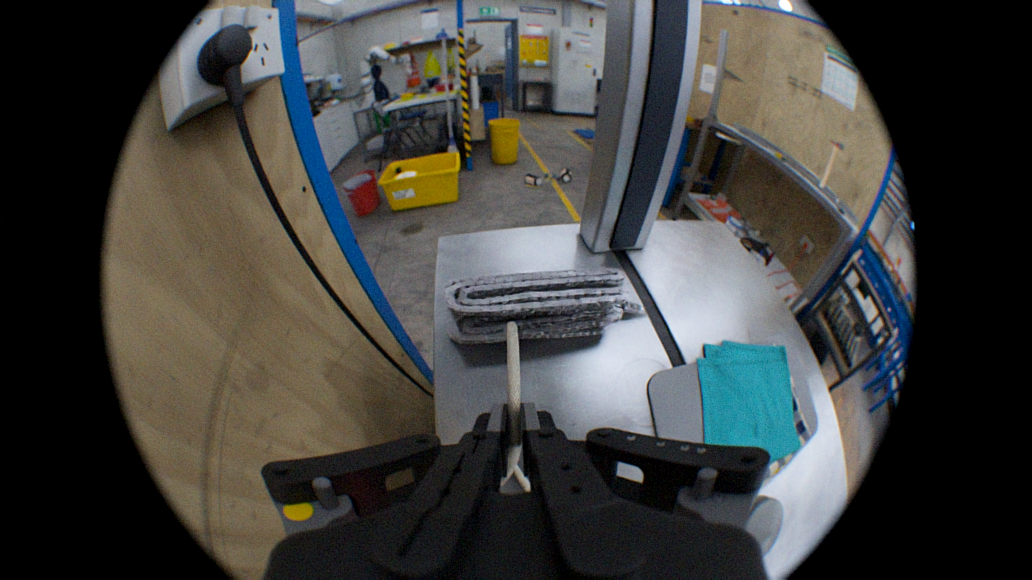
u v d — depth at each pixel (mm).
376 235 1590
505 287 210
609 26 139
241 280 120
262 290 146
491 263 307
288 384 157
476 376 213
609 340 234
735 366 184
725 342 215
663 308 257
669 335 237
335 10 1816
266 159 139
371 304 391
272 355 146
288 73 128
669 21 101
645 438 58
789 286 891
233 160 97
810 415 113
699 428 157
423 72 3439
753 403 148
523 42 3237
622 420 179
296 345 184
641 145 205
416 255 1437
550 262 307
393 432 361
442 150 2709
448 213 1728
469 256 316
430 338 1071
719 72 770
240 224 118
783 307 240
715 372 188
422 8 2393
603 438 64
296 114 167
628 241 303
